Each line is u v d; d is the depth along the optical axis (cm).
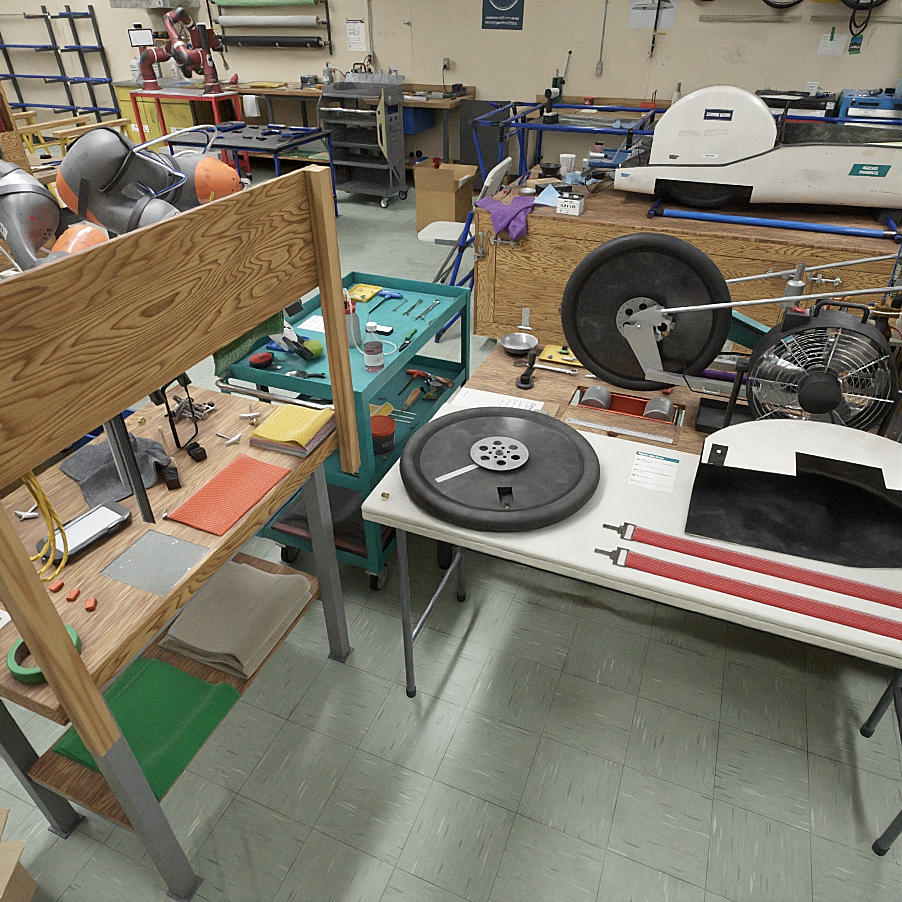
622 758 176.9
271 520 231.0
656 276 182.8
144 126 781.7
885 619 121.3
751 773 173.2
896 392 150.3
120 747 118.1
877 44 537.3
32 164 428.1
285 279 125.6
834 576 130.4
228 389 179.1
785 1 545.3
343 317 142.2
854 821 162.8
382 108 587.0
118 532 128.0
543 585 229.0
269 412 164.5
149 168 167.8
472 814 165.1
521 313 351.7
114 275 89.5
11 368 78.8
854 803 166.4
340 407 152.6
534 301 345.1
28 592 83.7
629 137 424.0
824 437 142.9
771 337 158.6
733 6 560.1
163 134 750.1
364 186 658.0
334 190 601.4
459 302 225.9
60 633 89.8
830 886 151.0
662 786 170.5
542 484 150.4
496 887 151.5
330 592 186.4
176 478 138.0
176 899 149.1
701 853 157.1
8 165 130.3
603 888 151.1
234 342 130.2
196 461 146.9
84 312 86.4
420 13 657.5
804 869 154.0
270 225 118.0
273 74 750.7
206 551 123.4
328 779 172.7
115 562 121.1
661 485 155.0
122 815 136.1
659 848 158.1
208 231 104.1
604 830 161.6
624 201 340.6
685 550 136.8
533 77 649.1
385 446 206.1
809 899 148.8
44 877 153.7
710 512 146.2
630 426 198.5
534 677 198.1
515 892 150.6
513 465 153.8
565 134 665.7
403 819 164.2
